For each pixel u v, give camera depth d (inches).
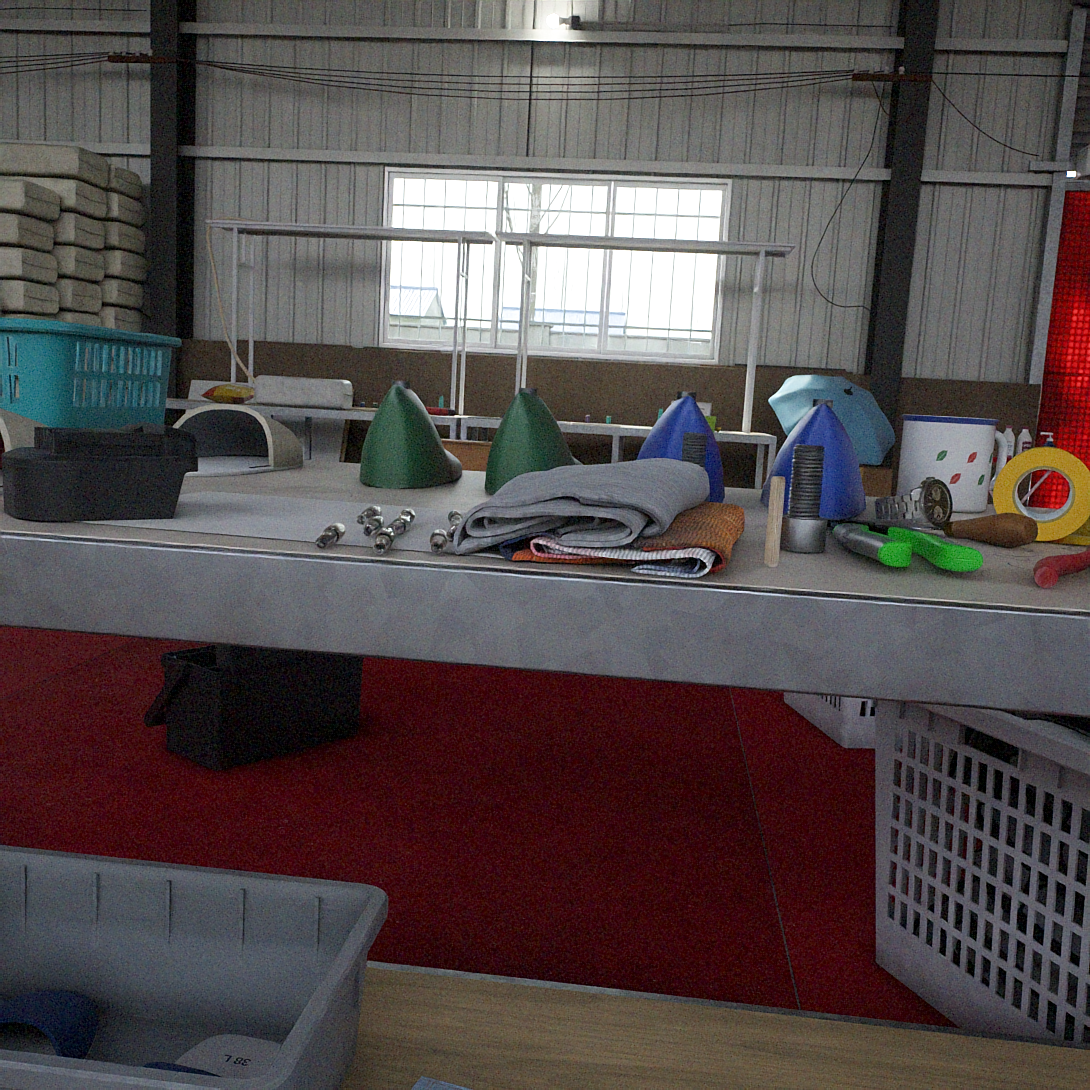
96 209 293.39
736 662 20.40
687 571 21.02
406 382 37.78
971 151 295.58
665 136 304.50
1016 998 58.46
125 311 311.03
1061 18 288.87
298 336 324.24
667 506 21.75
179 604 21.52
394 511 29.52
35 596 21.85
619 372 309.36
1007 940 58.37
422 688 126.91
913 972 65.47
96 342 40.19
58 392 38.31
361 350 317.06
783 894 77.87
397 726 111.92
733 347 309.60
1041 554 28.44
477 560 21.77
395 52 309.87
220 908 44.27
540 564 21.72
